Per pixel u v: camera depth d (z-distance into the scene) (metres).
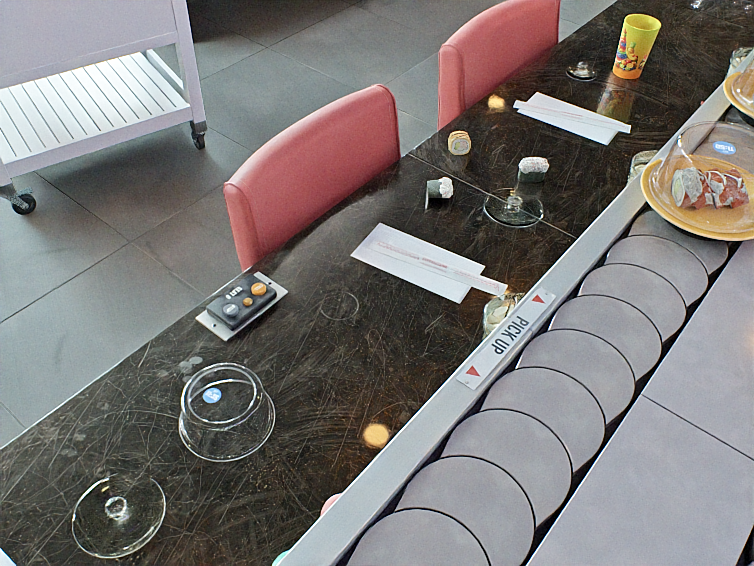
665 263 0.736
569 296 0.711
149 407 0.970
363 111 1.340
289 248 1.201
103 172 2.488
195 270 2.167
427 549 0.514
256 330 1.072
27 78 2.034
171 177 2.481
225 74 2.982
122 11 2.081
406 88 2.953
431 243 1.222
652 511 0.537
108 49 2.122
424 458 0.567
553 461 0.568
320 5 3.471
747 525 0.532
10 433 1.747
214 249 2.234
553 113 1.520
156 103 2.450
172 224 2.310
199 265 2.182
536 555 0.510
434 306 1.119
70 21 2.011
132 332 1.986
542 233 1.251
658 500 0.543
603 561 0.509
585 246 0.744
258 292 1.095
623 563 0.508
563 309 0.685
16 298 2.060
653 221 0.783
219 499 0.879
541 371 0.632
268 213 1.212
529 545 0.519
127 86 2.514
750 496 0.548
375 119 1.369
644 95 1.592
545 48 1.776
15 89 2.461
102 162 2.528
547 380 0.625
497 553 0.514
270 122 2.742
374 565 0.505
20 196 2.266
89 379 1.869
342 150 1.342
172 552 0.831
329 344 1.058
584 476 0.571
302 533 0.852
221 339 1.058
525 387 0.619
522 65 1.748
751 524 0.532
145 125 2.360
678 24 1.849
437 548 0.515
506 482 0.554
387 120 1.390
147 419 0.956
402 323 1.092
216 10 3.394
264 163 1.192
